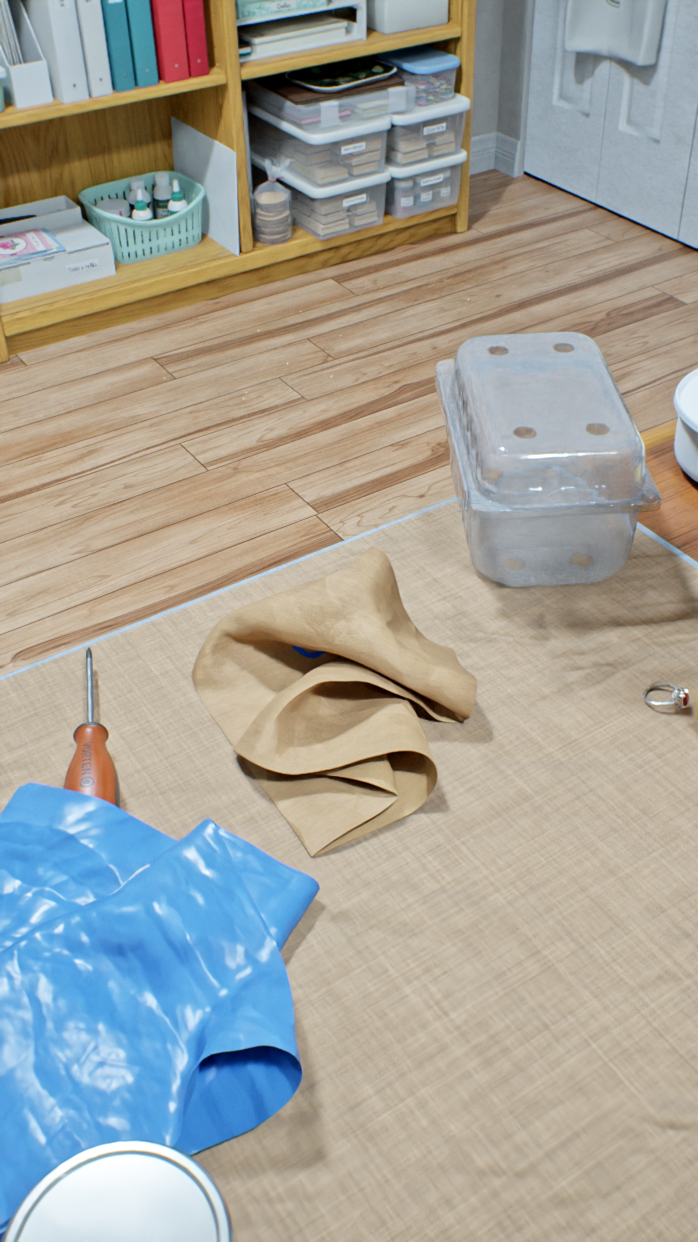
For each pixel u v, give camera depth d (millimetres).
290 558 2021
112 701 680
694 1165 472
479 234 3061
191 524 2102
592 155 3116
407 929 559
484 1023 521
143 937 527
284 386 2473
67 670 701
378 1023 522
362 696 662
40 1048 497
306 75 2766
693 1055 508
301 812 610
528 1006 527
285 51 2615
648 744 648
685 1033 516
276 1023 481
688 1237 452
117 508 2143
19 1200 446
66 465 2255
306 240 2825
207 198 2781
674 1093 495
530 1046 513
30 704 680
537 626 725
